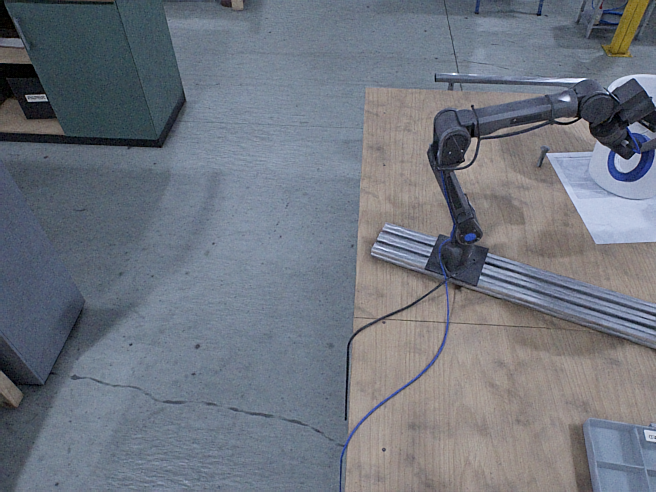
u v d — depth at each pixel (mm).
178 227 2680
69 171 2997
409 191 1574
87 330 2239
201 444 1897
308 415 1975
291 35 4233
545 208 1523
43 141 3180
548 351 1187
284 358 2147
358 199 2836
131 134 3039
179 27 4330
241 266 2496
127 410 1987
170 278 2443
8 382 1932
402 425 1064
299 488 1792
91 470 1831
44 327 2024
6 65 3320
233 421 1958
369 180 1610
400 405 1094
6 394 1924
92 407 1995
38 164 3041
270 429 1937
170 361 2135
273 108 3470
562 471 1001
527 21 4434
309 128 3308
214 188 2896
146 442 1901
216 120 3368
